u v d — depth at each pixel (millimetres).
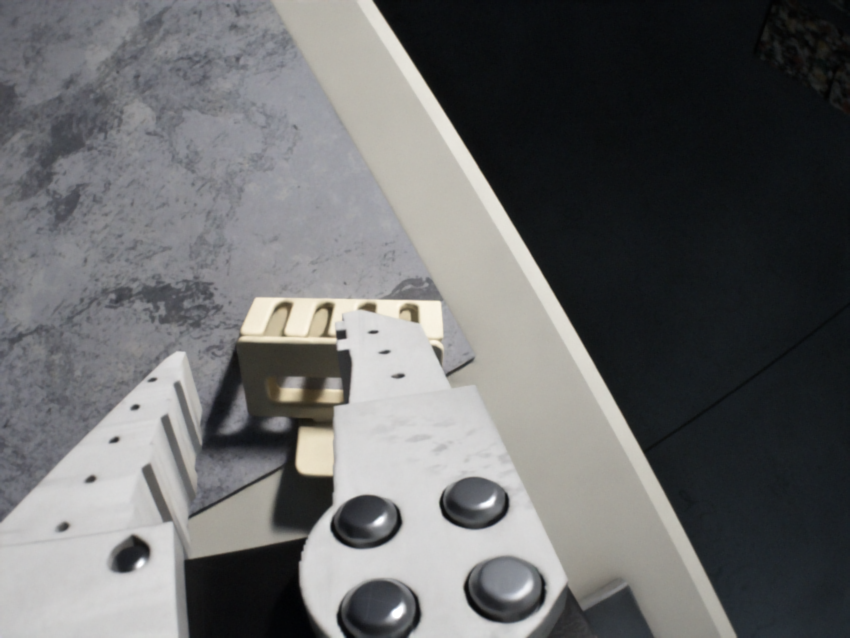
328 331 281
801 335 1190
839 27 1285
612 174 1220
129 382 306
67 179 318
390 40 339
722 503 1147
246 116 324
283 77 327
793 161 1235
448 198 322
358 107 327
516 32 1254
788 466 1157
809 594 1124
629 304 1190
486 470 56
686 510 1144
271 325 306
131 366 307
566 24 1259
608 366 1175
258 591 52
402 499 53
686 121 1239
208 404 306
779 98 1253
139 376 306
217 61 327
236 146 322
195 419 107
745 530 1140
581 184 1216
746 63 1261
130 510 67
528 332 315
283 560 56
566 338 318
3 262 312
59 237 314
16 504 296
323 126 324
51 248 313
